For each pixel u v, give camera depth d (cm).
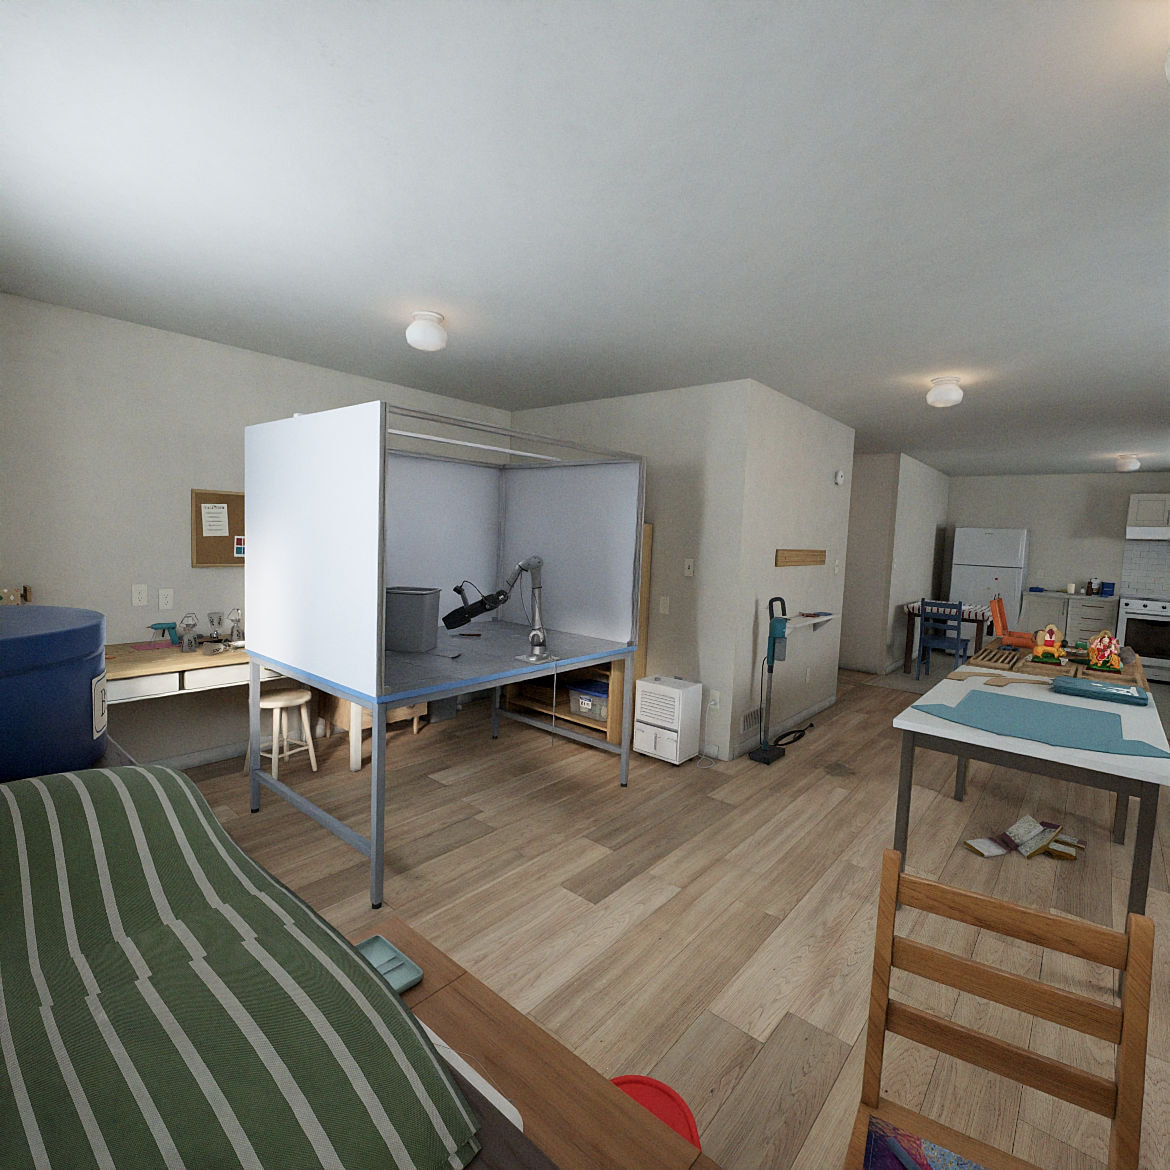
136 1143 11.9
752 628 402.5
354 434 221.7
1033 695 280.9
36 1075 13.3
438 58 127.2
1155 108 132.7
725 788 348.9
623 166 162.3
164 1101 12.7
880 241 197.0
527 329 298.3
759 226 190.7
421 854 266.0
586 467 360.7
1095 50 118.0
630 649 336.7
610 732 403.0
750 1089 158.6
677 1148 67.7
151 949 17.6
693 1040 173.4
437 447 457.9
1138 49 117.3
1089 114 135.5
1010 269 212.8
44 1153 11.6
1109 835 309.1
